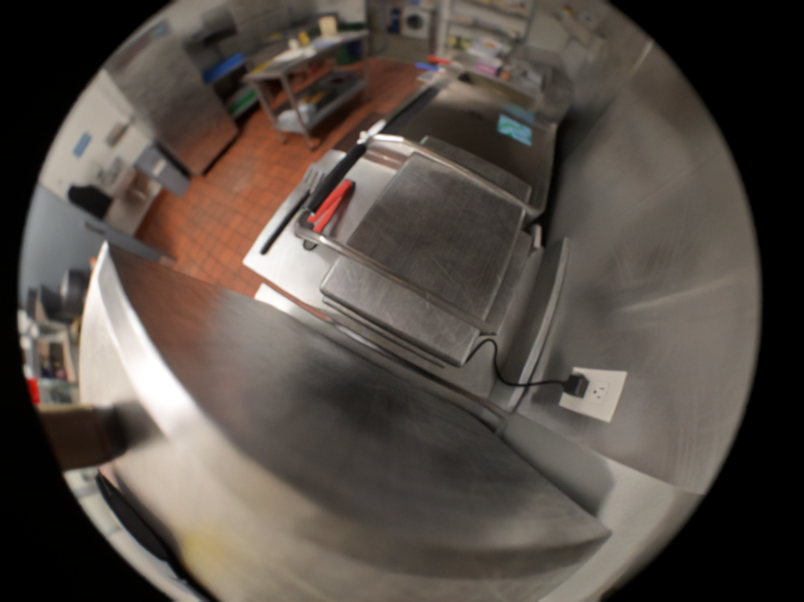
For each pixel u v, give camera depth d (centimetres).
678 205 11.3
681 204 10.5
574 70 58.5
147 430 5.9
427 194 35.8
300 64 86.9
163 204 171.1
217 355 11.7
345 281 33.1
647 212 19.3
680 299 11.2
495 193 36.0
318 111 149.0
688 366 7.6
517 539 5.7
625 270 24.1
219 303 21.9
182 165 145.2
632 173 23.2
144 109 52.3
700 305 7.4
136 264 11.8
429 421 24.5
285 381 15.1
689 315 9.2
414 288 31.3
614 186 30.2
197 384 7.8
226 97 156.7
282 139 165.9
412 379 50.4
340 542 5.3
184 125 104.4
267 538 5.2
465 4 80.8
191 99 90.1
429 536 5.7
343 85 145.8
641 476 7.1
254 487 5.8
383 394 27.2
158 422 6.1
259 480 5.9
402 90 191.7
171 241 159.4
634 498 5.9
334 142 173.1
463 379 50.2
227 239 156.4
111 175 78.1
